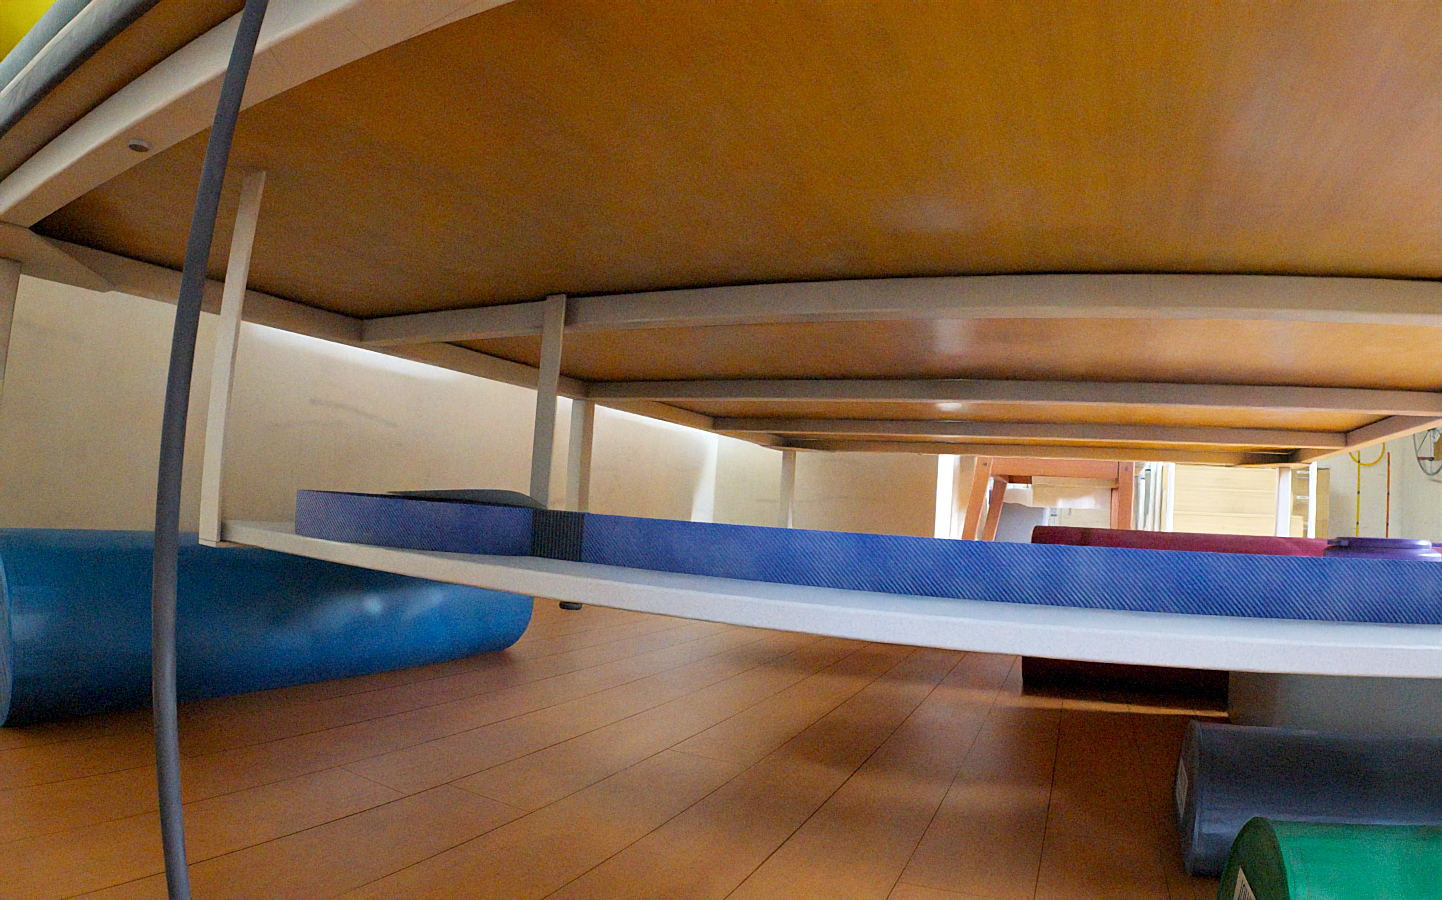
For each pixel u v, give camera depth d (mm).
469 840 417
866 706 816
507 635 932
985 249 581
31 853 284
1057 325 788
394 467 1344
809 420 1777
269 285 780
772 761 617
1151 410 1296
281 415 1121
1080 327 786
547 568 365
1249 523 4071
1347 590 271
